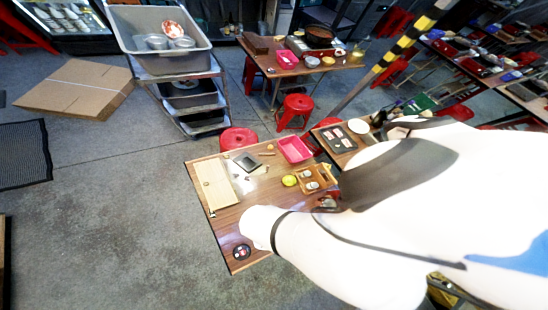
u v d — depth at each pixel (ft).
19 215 3.579
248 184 2.459
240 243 2.075
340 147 3.105
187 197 4.348
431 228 0.374
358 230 0.481
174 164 4.707
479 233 0.332
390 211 0.419
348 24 6.503
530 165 0.424
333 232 0.481
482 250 0.333
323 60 4.202
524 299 0.326
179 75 2.709
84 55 6.054
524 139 0.452
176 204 4.222
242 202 2.319
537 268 0.299
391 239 0.440
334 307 3.774
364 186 0.449
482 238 0.331
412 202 0.387
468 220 0.339
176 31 3.101
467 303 2.885
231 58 7.484
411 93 8.738
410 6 11.033
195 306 3.379
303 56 4.170
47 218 3.638
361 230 0.477
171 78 2.595
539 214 0.323
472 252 0.343
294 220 0.849
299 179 2.482
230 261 1.968
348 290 0.410
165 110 3.261
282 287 3.783
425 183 0.376
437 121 0.884
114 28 2.286
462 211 0.344
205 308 3.391
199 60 2.605
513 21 12.336
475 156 0.503
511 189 0.352
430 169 0.371
